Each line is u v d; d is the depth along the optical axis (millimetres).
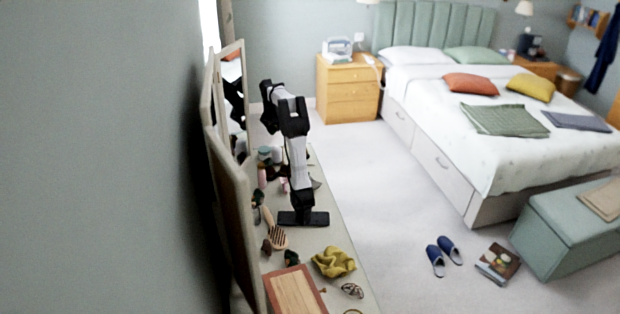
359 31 3347
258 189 1392
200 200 894
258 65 3333
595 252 1799
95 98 277
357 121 3486
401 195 2581
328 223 1282
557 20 3721
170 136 602
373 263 2056
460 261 2036
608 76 3447
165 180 526
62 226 199
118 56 344
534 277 1911
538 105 2507
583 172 2120
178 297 487
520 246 2019
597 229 1645
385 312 1772
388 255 2107
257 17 3049
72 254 206
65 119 219
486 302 1791
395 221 2354
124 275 295
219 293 978
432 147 2591
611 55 3309
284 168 1518
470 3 3384
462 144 2136
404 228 2299
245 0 2929
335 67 3047
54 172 197
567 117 2305
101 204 269
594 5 3424
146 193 412
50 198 188
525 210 1962
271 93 1260
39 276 162
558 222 1711
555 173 2017
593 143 2064
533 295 1803
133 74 399
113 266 273
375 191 2618
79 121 242
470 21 3440
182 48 824
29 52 172
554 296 1781
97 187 266
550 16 3667
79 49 245
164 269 440
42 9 185
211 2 2667
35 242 164
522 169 1918
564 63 4100
